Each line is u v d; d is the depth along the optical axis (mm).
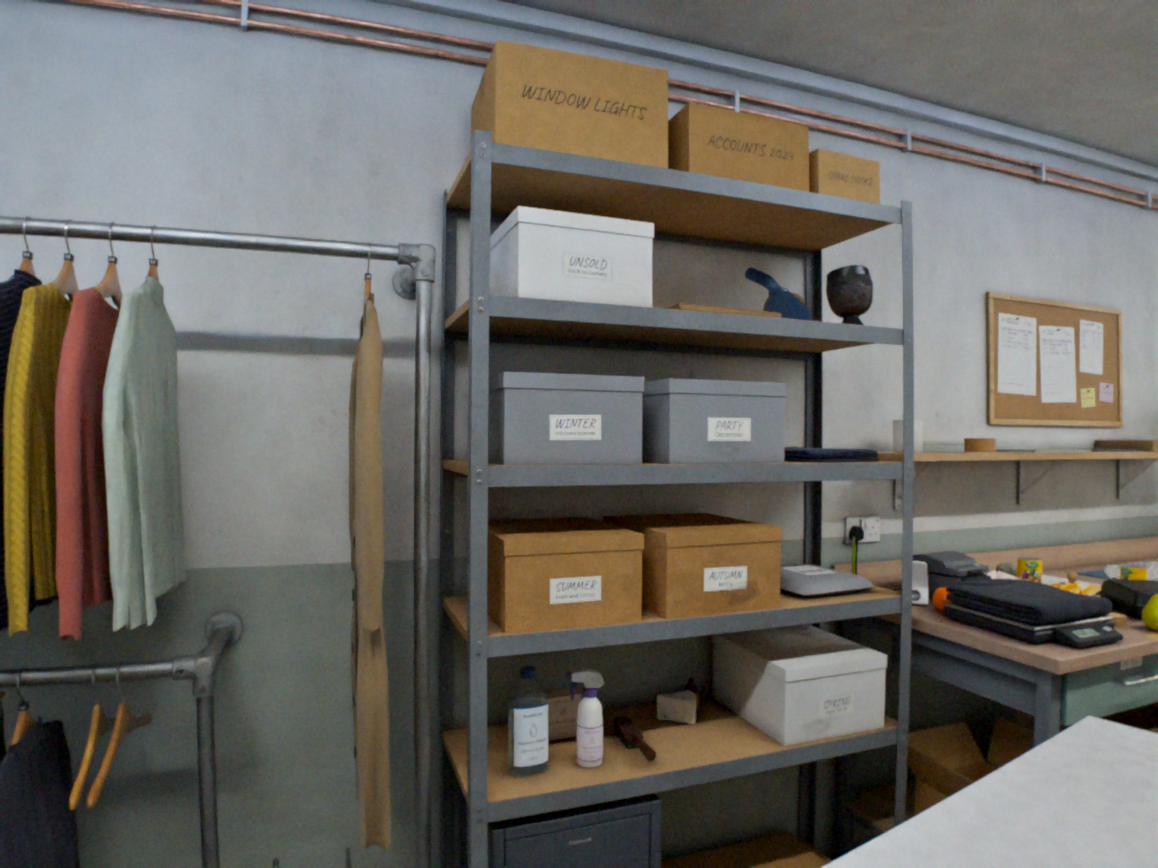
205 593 1660
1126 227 2848
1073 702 1599
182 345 1646
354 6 1782
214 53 1667
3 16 1507
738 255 2175
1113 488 2800
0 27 1505
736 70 2147
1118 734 1055
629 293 1610
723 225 1994
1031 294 2631
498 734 1825
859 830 2335
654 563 1691
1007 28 1941
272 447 1715
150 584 1222
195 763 1647
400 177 1824
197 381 1657
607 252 1591
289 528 1728
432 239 1853
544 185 1687
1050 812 835
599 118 1612
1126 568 2127
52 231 1290
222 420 1676
